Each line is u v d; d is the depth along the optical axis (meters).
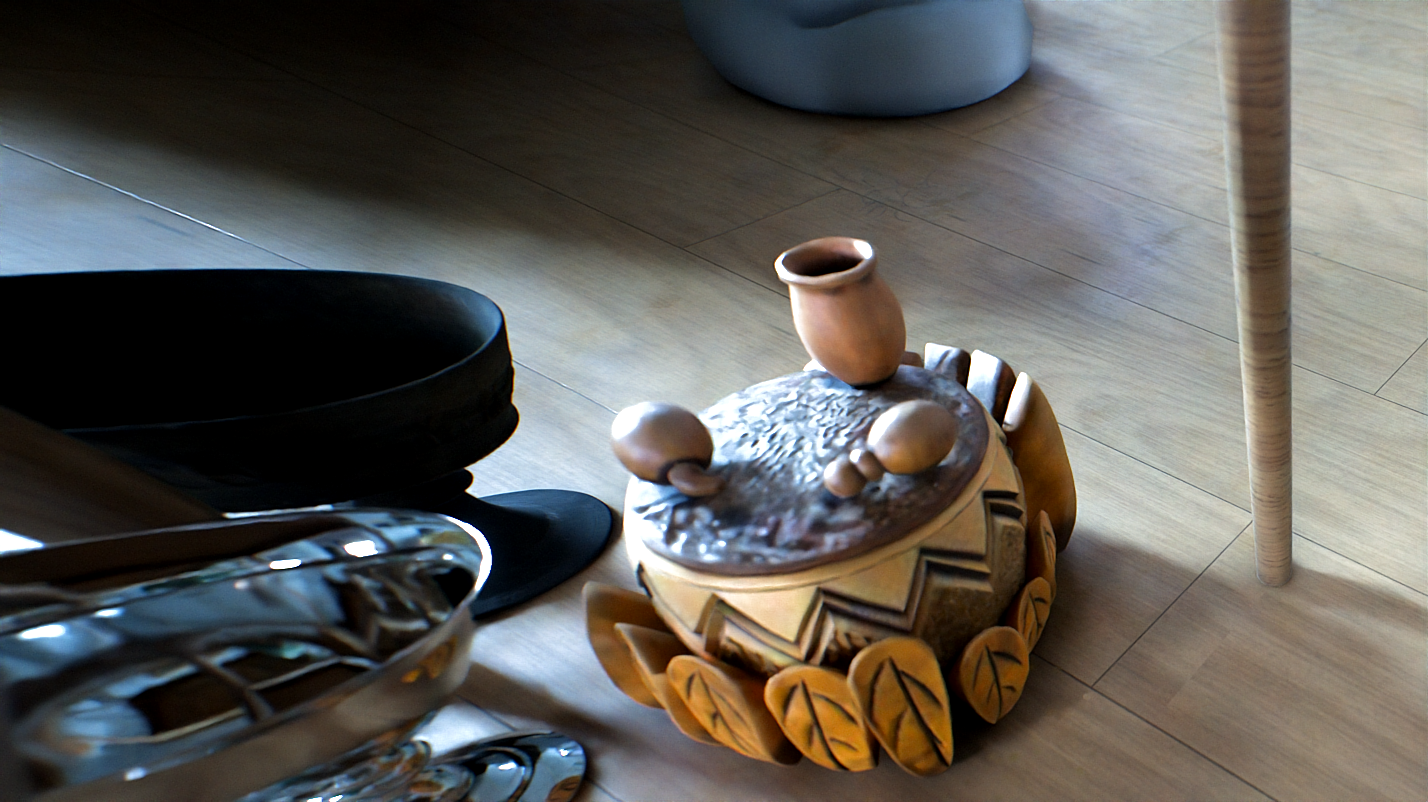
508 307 0.939
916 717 0.513
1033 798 0.557
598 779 0.571
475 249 1.013
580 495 0.742
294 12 1.381
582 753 0.581
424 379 0.582
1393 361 0.903
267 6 1.380
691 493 0.497
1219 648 0.640
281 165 1.097
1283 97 0.466
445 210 1.065
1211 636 0.647
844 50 1.253
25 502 0.518
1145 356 0.905
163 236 0.981
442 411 0.598
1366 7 1.756
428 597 0.525
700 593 0.485
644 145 1.223
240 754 0.446
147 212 1.007
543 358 0.881
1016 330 0.935
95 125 1.108
